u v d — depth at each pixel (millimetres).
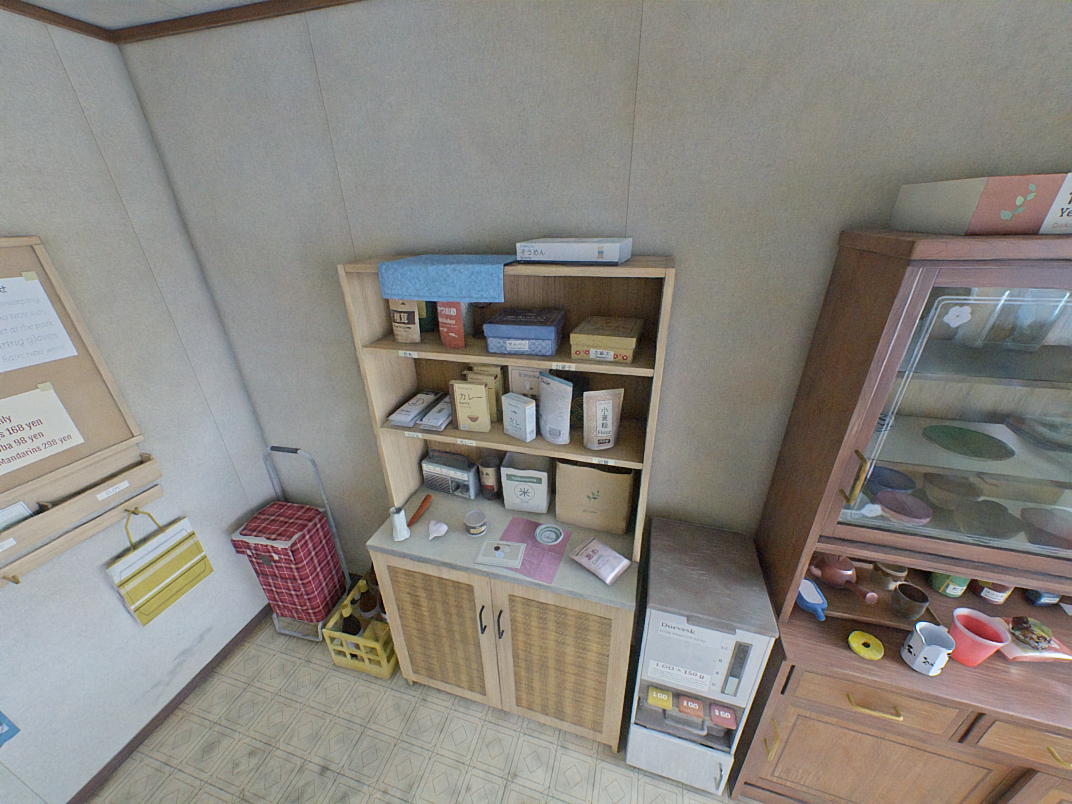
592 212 1130
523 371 1296
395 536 1375
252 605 2005
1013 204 680
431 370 1502
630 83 987
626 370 1016
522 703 1525
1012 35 794
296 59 1184
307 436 1870
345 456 1855
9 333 1154
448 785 1455
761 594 1119
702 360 1216
